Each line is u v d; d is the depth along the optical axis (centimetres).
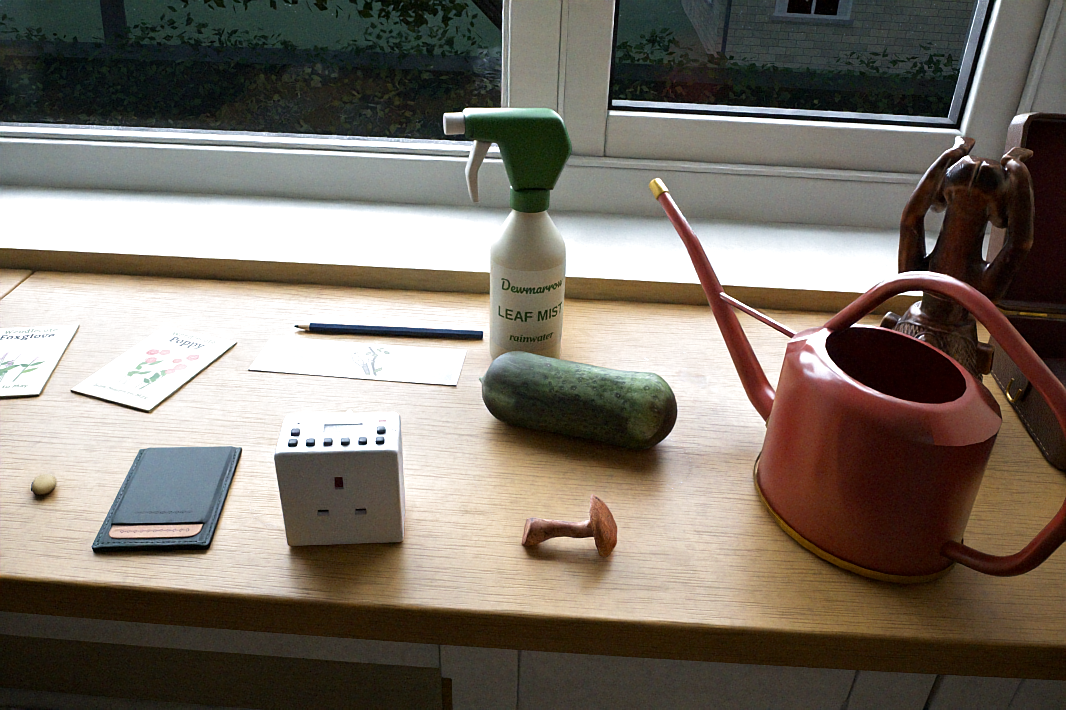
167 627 57.3
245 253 84.5
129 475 57.9
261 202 95.9
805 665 50.1
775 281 83.0
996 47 86.8
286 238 87.8
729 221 95.6
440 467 60.4
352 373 70.2
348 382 69.2
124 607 50.7
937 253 63.3
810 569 53.1
